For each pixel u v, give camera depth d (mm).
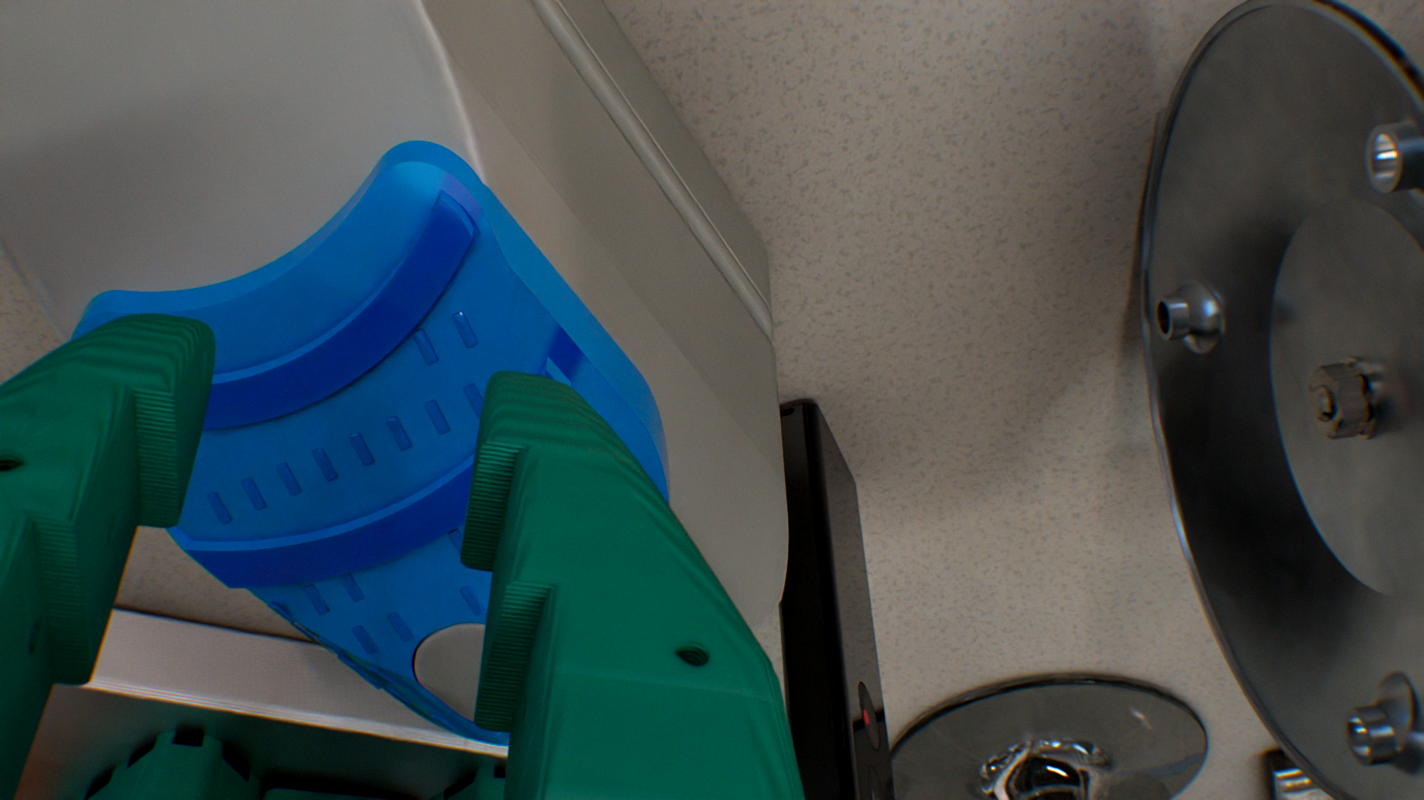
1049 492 229
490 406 78
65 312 134
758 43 168
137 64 125
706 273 162
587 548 70
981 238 190
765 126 177
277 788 254
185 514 134
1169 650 262
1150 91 174
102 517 70
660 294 145
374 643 135
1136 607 252
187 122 125
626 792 60
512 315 120
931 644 259
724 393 152
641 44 168
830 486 203
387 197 120
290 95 122
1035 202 186
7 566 61
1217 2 166
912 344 204
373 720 246
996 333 203
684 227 160
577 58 151
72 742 246
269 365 126
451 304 121
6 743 65
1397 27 169
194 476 132
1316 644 163
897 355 206
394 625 133
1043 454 222
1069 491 229
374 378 125
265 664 246
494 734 144
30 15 124
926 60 170
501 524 80
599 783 60
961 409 214
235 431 130
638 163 154
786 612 185
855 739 172
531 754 63
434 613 132
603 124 148
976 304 199
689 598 69
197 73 124
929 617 253
